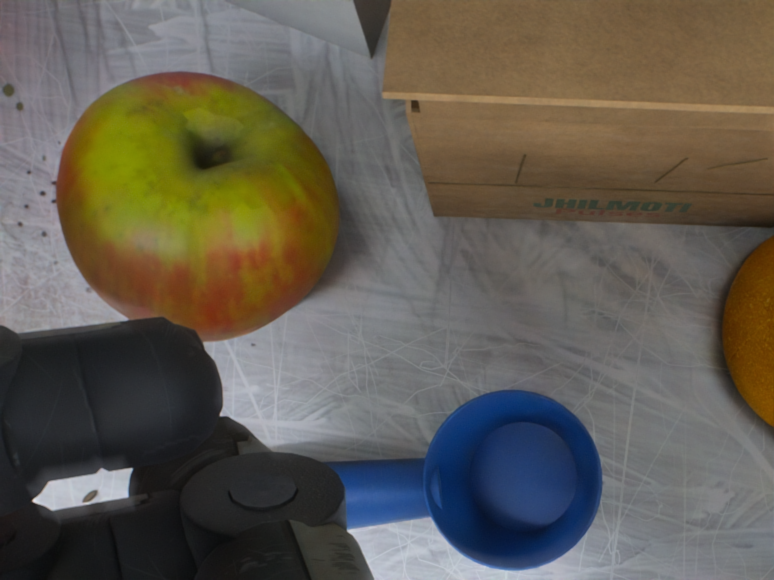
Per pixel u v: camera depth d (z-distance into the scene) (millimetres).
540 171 287
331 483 175
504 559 326
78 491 348
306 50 342
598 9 171
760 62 167
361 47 335
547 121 239
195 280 284
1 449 145
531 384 352
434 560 354
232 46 341
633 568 357
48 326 344
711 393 354
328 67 343
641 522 356
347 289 347
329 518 167
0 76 339
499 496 349
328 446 350
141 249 279
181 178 279
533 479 348
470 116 237
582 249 349
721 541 357
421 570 354
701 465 355
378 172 345
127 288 288
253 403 348
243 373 348
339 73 343
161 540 166
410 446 351
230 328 304
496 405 327
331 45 342
